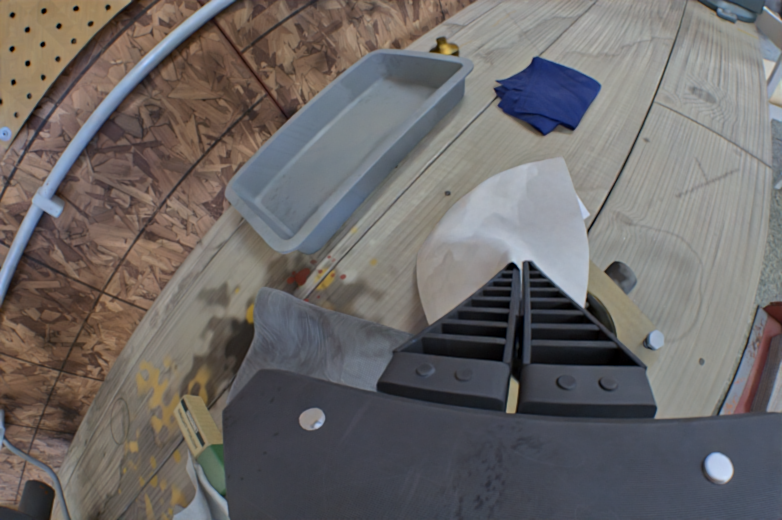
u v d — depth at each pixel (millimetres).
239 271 365
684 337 163
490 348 79
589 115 281
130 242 351
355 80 415
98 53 198
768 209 152
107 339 383
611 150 254
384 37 445
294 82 399
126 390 362
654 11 323
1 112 135
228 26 285
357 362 229
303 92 419
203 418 272
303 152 419
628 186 232
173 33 232
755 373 480
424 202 309
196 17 236
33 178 207
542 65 308
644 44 297
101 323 364
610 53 312
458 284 171
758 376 470
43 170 214
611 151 253
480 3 493
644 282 195
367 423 54
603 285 155
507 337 78
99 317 357
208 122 348
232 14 278
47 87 164
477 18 465
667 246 196
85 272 313
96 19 163
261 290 293
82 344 348
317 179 379
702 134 213
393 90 415
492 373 65
